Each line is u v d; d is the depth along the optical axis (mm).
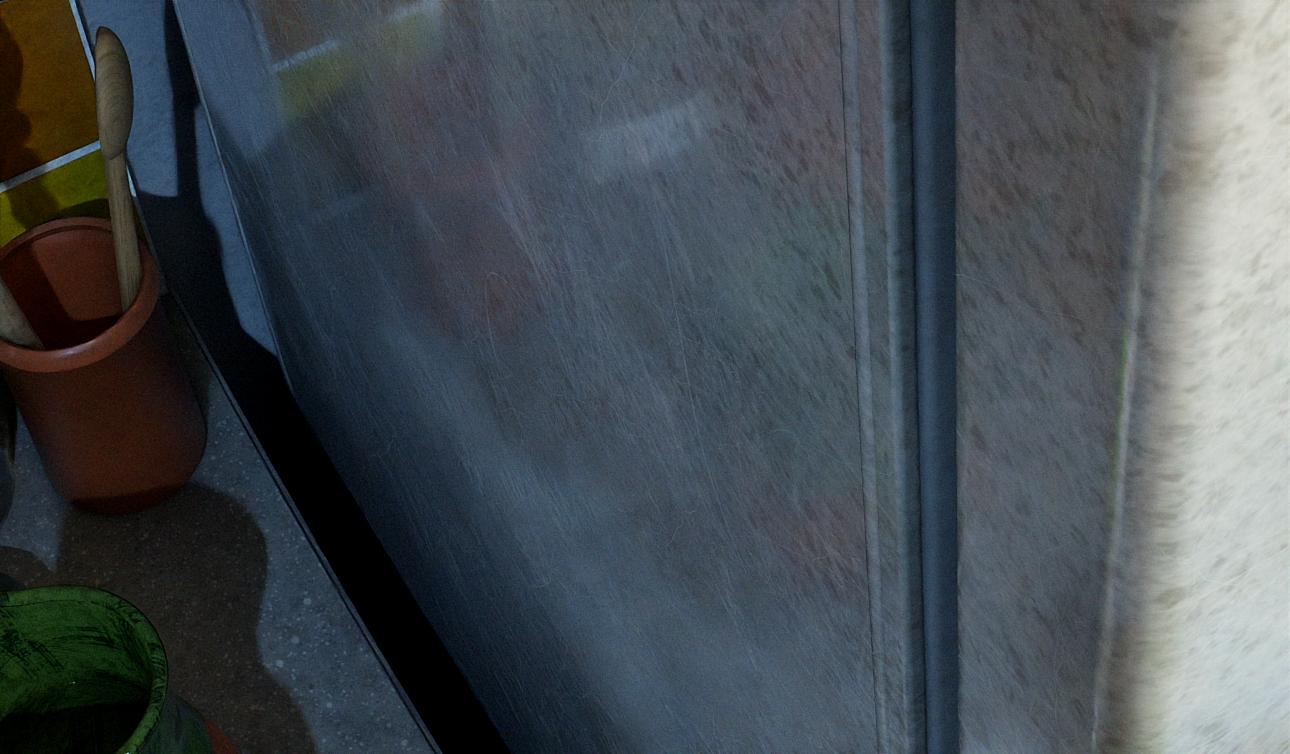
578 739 961
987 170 393
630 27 522
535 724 1043
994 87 379
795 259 490
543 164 630
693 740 768
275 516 1143
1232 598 433
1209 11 324
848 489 521
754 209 499
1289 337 387
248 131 1061
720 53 479
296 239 1061
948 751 577
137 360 1085
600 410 687
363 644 1092
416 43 702
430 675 1298
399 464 1065
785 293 504
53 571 1111
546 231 656
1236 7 325
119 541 1127
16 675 919
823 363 501
